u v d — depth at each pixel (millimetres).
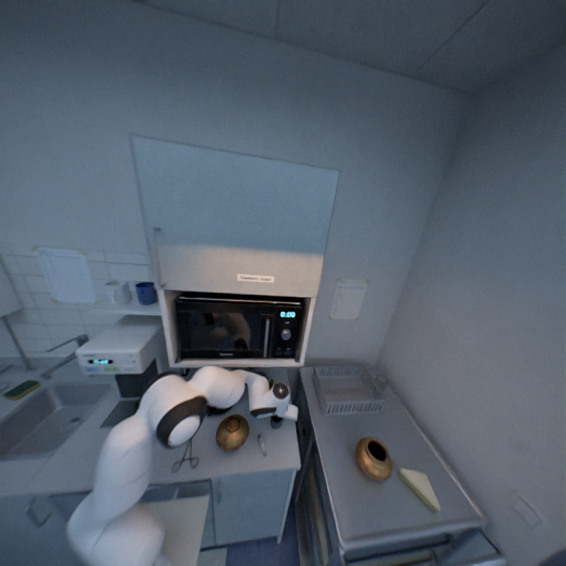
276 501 947
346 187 977
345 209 1018
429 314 1052
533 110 685
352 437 912
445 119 917
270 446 863
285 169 535
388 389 1216
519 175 712
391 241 1122
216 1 626
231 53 738
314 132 870
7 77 688
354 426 964
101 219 892
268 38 735
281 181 545
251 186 540
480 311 811
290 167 535
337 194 984
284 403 759
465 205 897
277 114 827
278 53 755
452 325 924
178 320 705
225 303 704
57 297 995
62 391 1035
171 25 691
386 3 575
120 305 858
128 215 900
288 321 769
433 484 775
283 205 570
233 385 597
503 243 747
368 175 969
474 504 726
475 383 813
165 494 795
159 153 485
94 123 764
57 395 1035
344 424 968
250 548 1116
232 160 511
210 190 531
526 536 639
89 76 713
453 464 881
